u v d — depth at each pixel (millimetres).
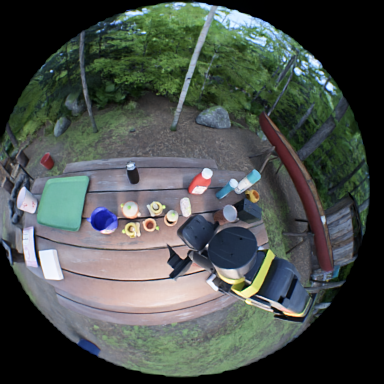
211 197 625
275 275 81
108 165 918
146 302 300
